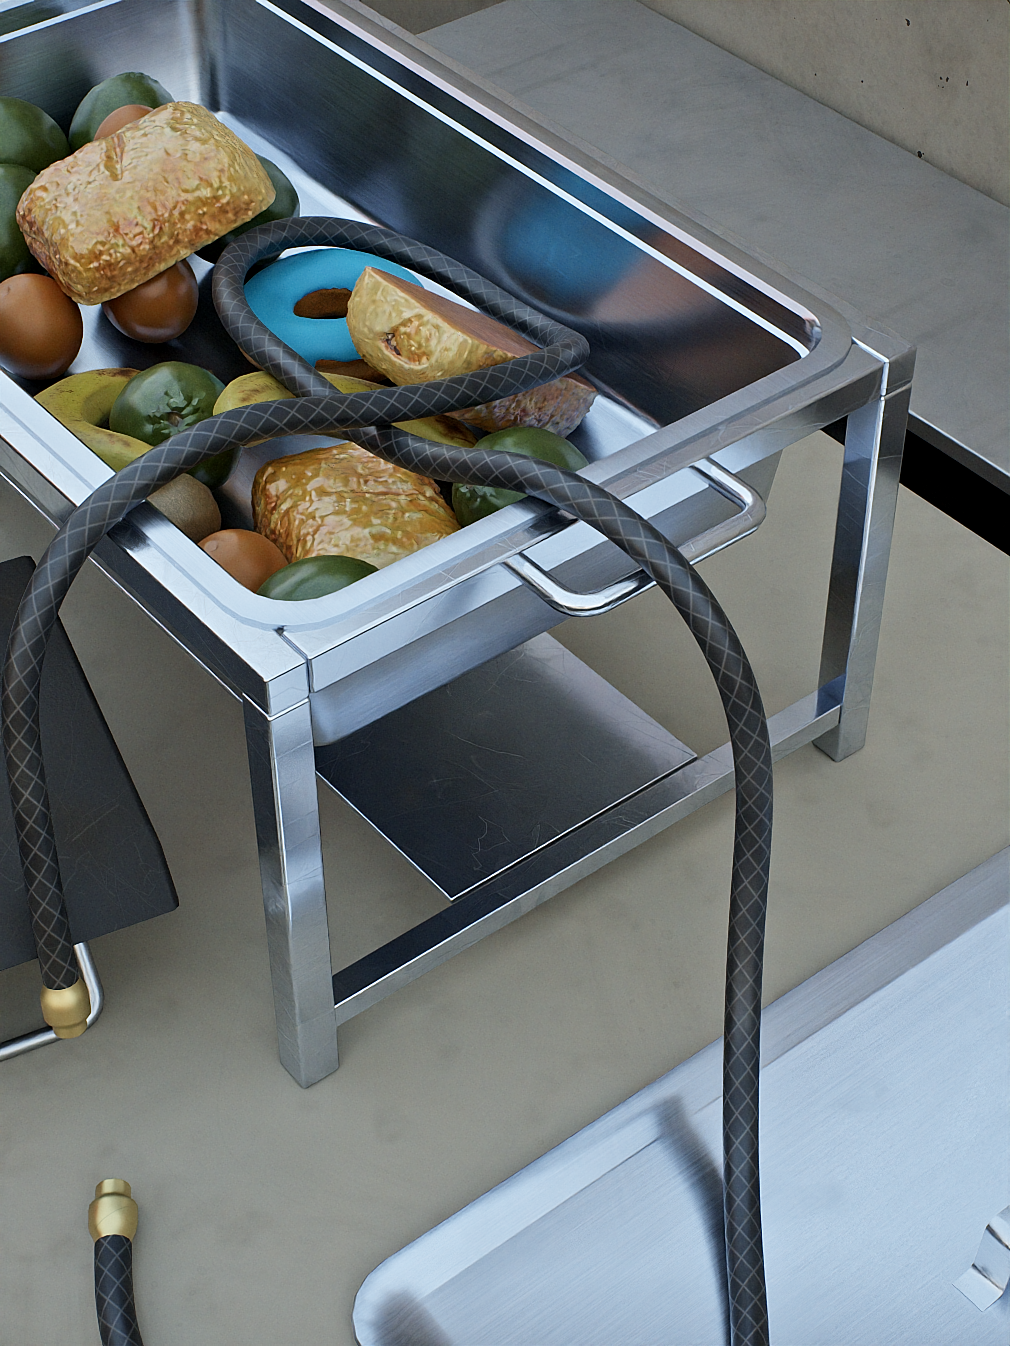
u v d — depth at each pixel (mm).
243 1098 1069
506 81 1857
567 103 1832
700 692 1261
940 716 1247
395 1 2244
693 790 1152
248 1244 1013
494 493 1060
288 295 1222
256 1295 995
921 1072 1077
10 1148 1049
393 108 1270
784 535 1356
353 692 997
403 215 1295
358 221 1244
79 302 1183
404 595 942
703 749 1230
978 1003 1106
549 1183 1028
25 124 1272
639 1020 1100
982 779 1213
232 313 1126
